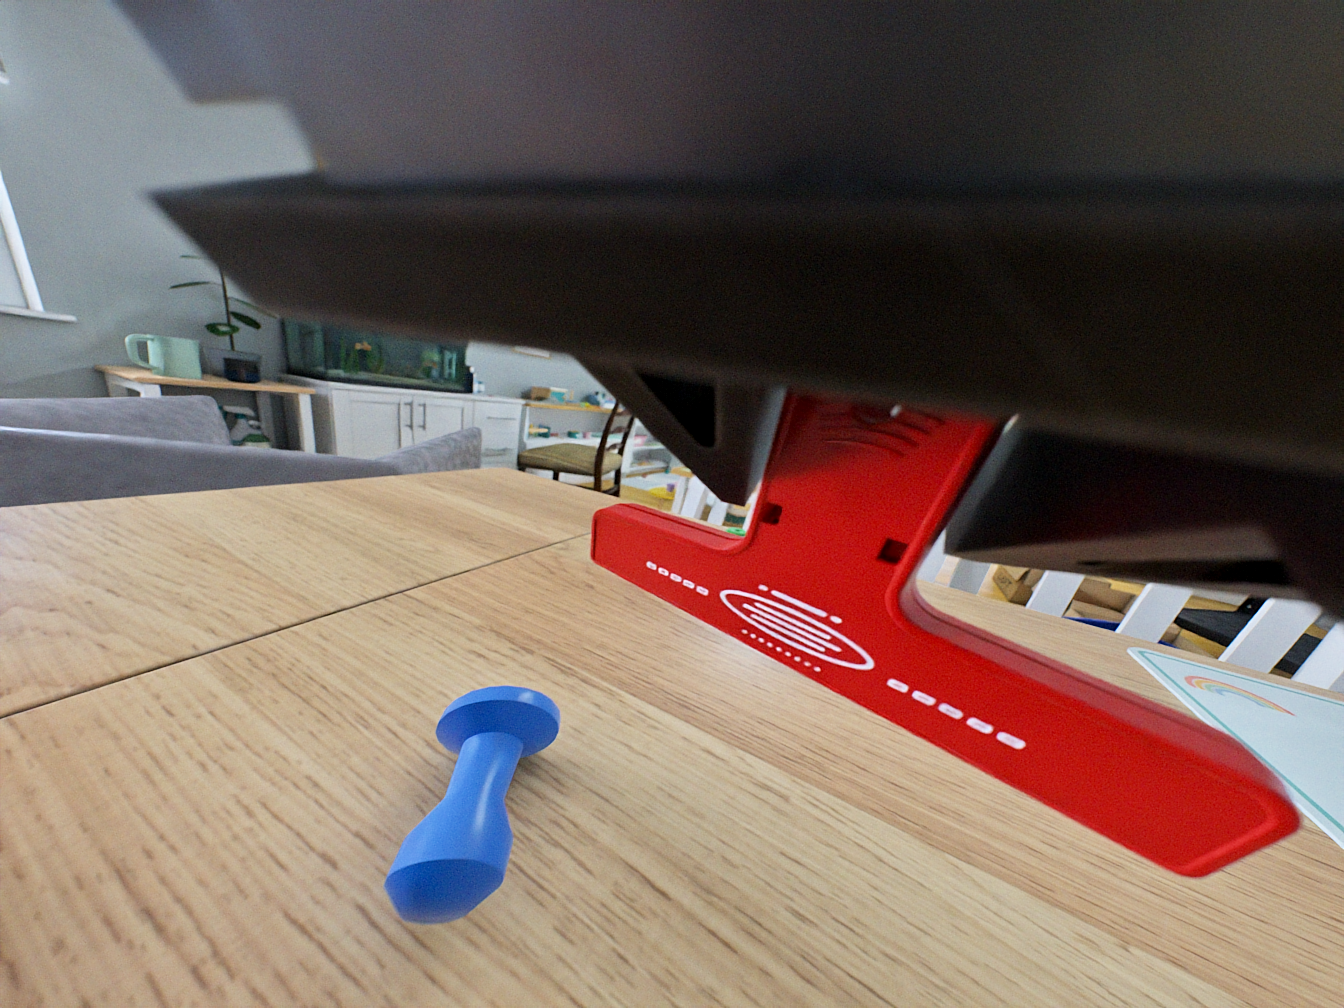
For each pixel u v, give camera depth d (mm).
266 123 1486
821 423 52
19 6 1073
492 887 104
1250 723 250
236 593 237
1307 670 419
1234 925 137
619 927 113
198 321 1530
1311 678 413
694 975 106
